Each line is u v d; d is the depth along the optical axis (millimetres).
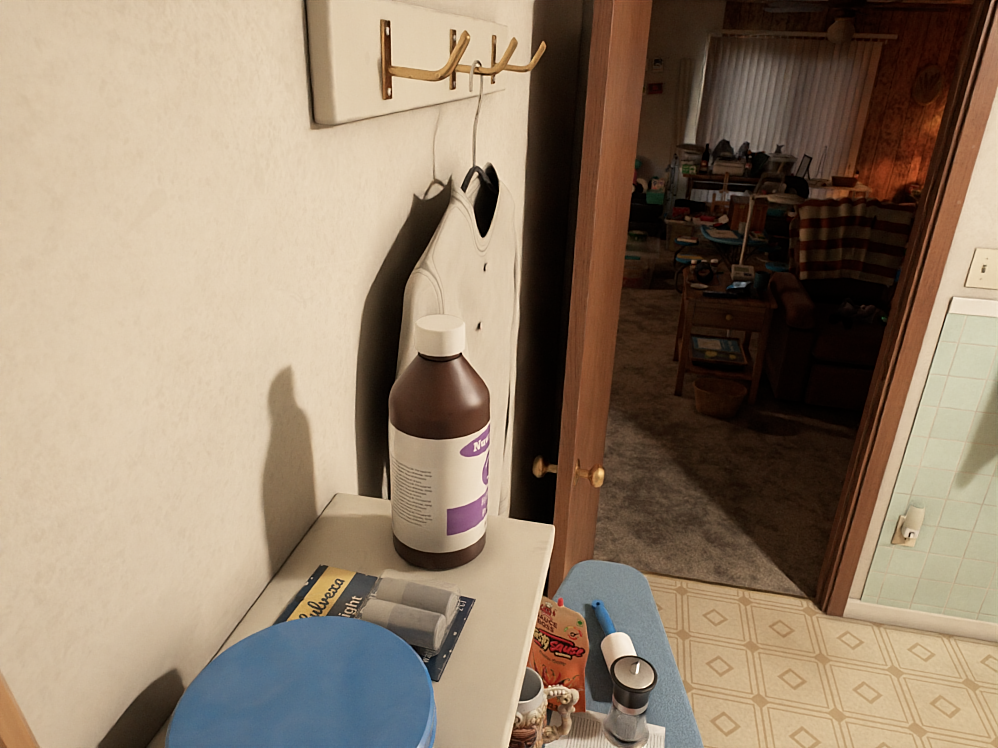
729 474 3463
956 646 2487
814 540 3007
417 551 521
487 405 499
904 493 2371
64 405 305
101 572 339
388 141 644
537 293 1744
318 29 470
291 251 488
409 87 629
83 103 296
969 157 1951
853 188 7478
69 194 295
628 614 1365
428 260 643
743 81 7875
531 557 544
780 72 7769
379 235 648
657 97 8203
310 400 544
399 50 595
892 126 7837
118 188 321
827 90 7741
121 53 314
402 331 643
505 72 1012
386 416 725
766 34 7638
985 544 2383
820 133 7920
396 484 512
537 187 1550
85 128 299
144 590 372
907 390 2230
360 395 646
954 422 2246
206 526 423
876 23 7501
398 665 380
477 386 493
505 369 1039
